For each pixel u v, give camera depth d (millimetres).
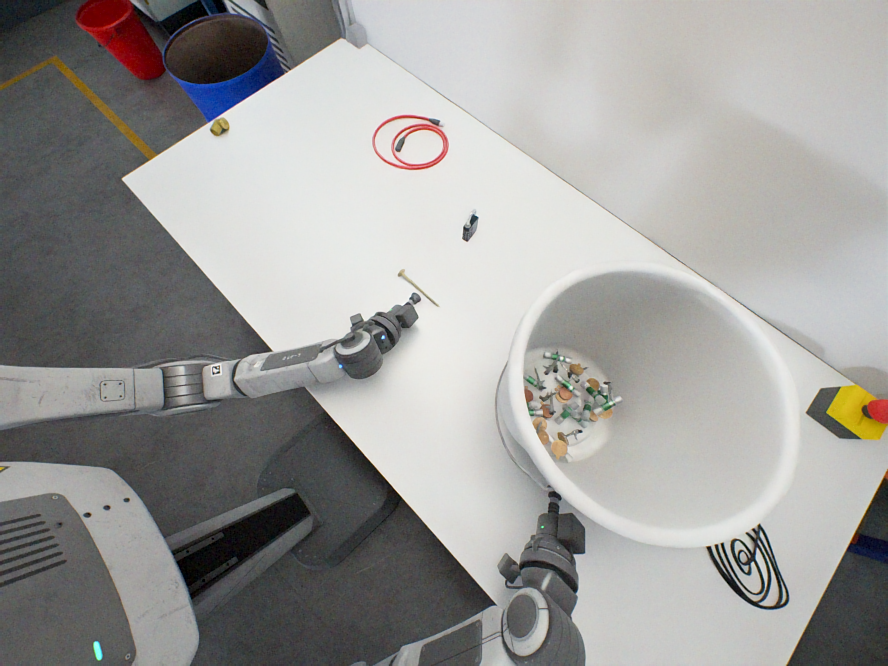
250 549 647
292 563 1126
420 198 708
